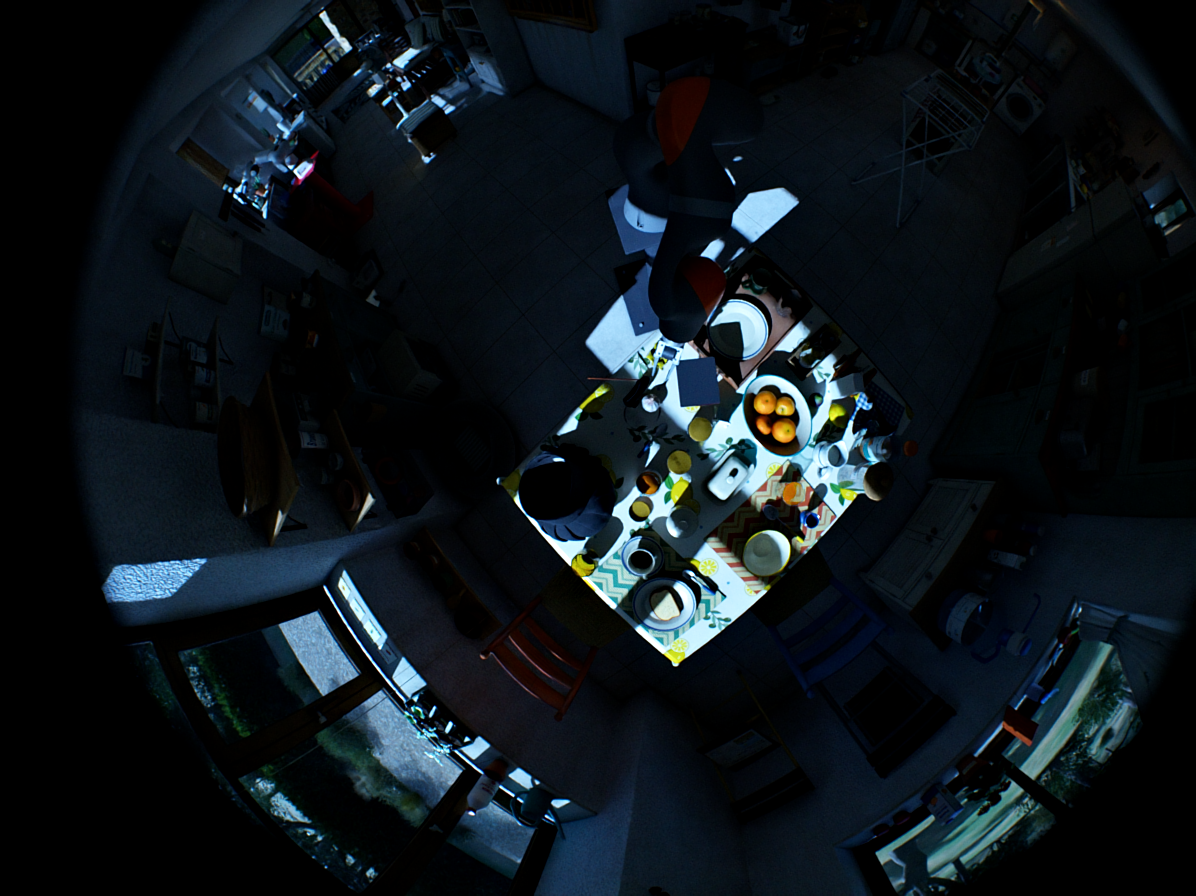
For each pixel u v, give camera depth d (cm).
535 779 66.7
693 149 52.5
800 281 193.8
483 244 211.1
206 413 46.0
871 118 223.3
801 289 106.3
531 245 208.0
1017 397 120.0
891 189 205.9
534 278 203.0
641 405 107.9
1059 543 69.4
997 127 229.9
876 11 192.8
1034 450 88.9
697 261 69.9
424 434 186.0
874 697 95.4
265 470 48.2
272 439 54.5
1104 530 45.4
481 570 168.7
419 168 236.5
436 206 223.2
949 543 112.1
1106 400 62.0
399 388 152.3
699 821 64.2
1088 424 63.0
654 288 69.4
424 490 127.7
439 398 182.4
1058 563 63.4
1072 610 41.1
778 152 214.6
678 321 74.4
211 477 37.9
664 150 55.8
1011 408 121.0
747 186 208.8
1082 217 86.5
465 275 207.3
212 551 27.1
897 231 198.4
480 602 126.4
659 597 93.8
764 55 180.8
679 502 101.8
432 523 146.0
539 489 103.2
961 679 69.1
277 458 53.4
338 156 267.6
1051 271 121.5
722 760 101.4
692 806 73.2
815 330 109.5
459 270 208.5
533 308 199.1
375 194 236.7
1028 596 69.2
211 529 30.1
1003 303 179.8
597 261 202.6
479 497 163.6
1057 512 79.7
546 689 84.6
